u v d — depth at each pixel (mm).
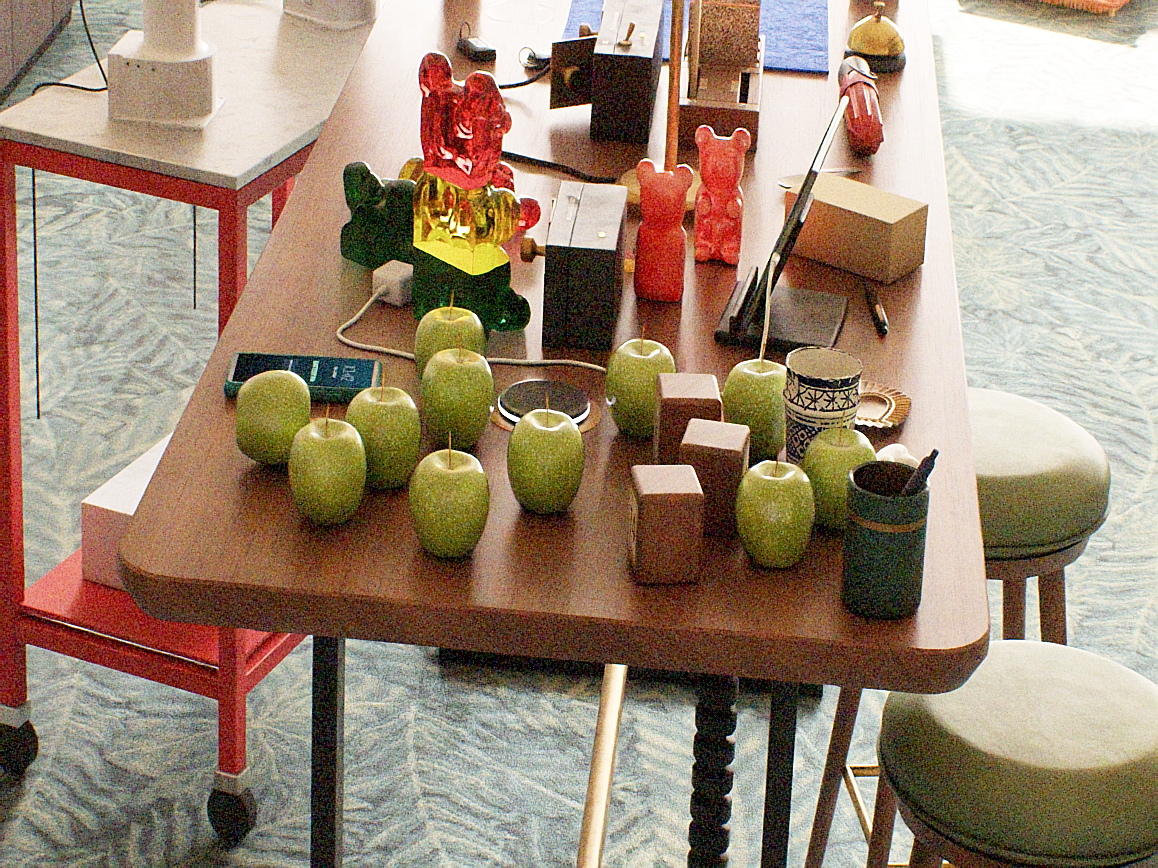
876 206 3260
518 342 3033
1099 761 2872
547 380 2913
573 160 3549
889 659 2489
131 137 3855
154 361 5501
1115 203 6597
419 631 2524
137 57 3883
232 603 2526
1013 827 2831
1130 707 2970
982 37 7702
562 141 3609
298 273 3169
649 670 4505
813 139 3671
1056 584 3531
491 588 2540
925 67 3969
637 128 3615
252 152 3829
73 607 4095
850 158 3614
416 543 2608
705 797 2821
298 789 4174
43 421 5234
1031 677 3012
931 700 2963
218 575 2532
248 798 4021
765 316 2922
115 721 4314
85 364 5470
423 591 2527
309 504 2609
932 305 3191
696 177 3448
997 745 2888
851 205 3258
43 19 6808
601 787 3672
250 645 4026
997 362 5729
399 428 2672
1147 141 7006
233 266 3782
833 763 3809
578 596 2535
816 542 2656
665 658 2515
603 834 3592
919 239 3277
